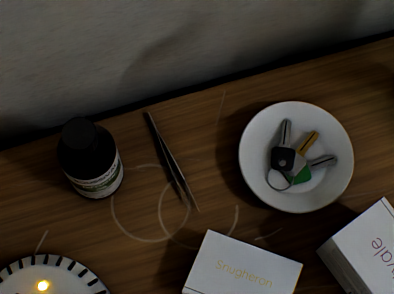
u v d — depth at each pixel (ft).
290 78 2.136
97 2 1.572
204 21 1.842
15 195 1.993
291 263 1.828
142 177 2.020
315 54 2.328
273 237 1.965
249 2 1.818
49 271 1.779
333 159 1.991
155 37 1.839
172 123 2.078
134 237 1.959
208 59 2.088
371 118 2.095
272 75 2.138
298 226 1.977
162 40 1.869
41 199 1.991
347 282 1.835
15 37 1.589
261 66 2.277
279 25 2.016
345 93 2.122
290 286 1.807
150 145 2.053
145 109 2.092
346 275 1.806
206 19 1.835
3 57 1.658
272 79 2.133
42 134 2.212
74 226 1.966
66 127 1.656
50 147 2.046
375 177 2.031
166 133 2.067
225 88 2.120
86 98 2.064
